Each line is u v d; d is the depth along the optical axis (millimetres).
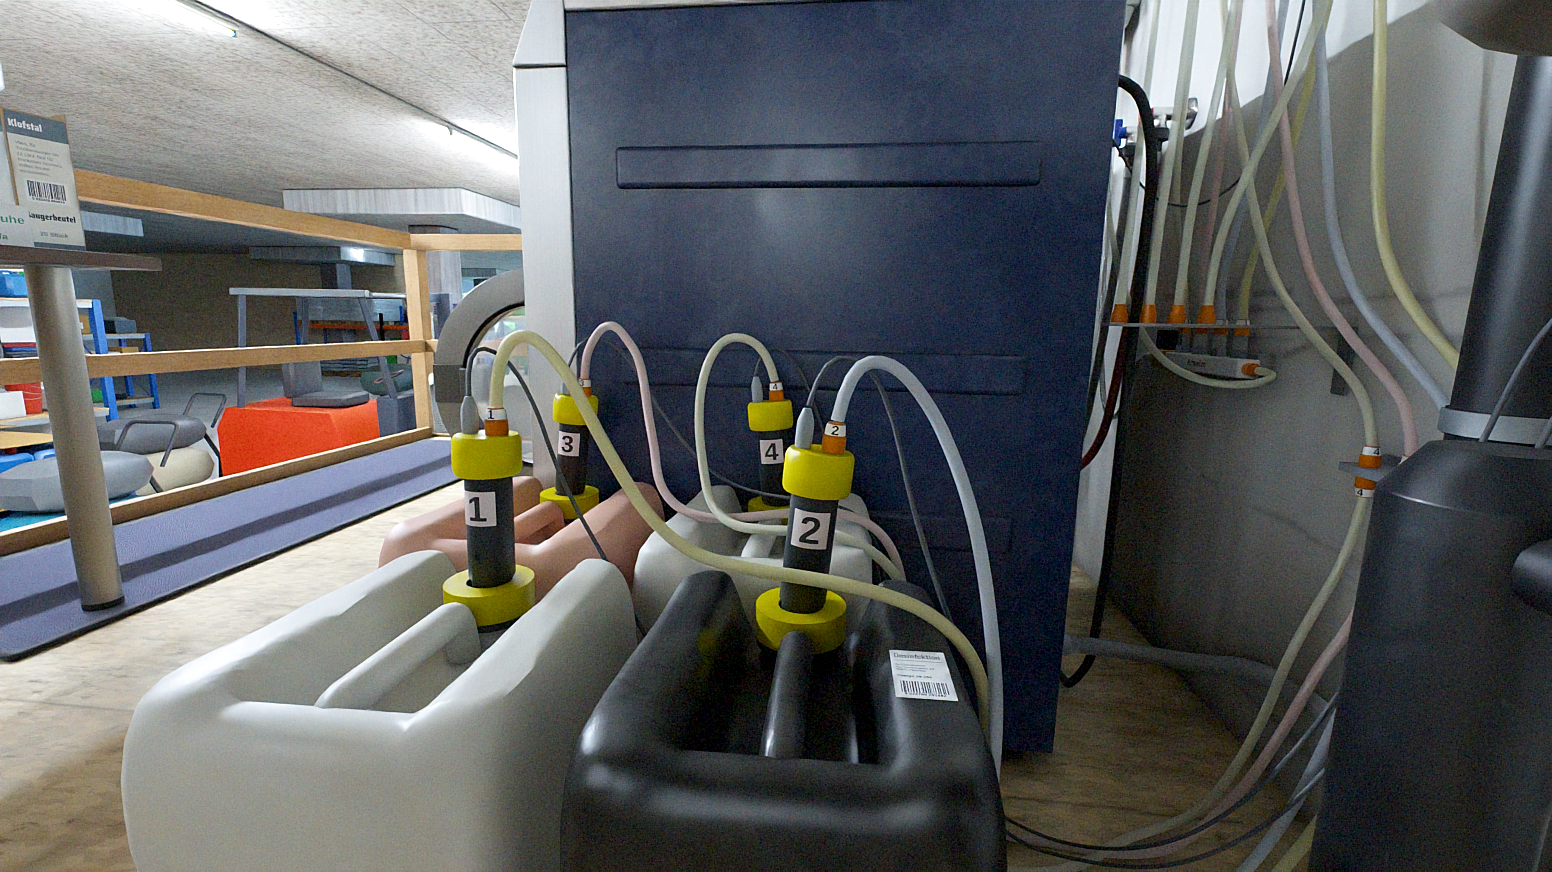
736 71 782
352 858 354
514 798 367
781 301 821
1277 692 737
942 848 309
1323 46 711
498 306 1498
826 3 758
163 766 360
